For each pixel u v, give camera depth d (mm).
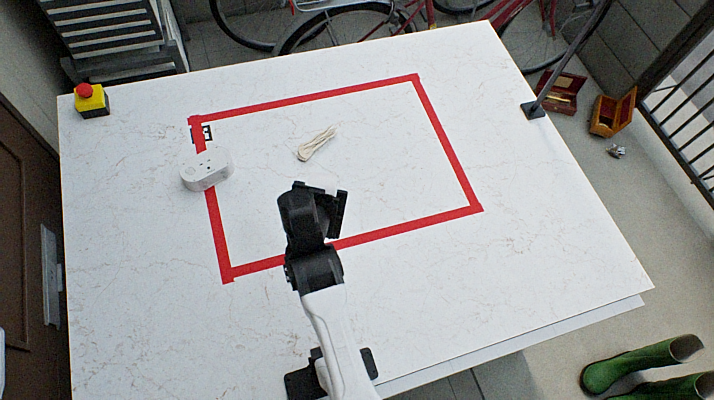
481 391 1787
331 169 1225
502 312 1081
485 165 1272
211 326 1011
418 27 2699
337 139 1271
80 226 1093
